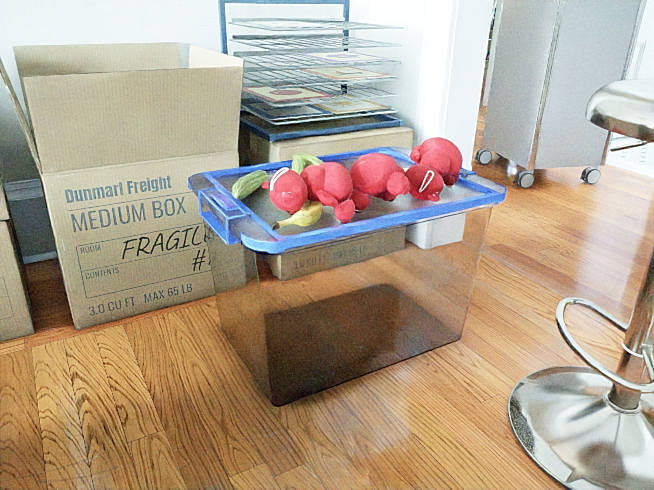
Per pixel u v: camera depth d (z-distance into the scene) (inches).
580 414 40.78
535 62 88.06
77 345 50.36
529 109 90.69
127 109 45.45
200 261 56.39
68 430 40.67
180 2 63.60
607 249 71.91
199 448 39.32
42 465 37.65
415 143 68.36
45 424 41.19
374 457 38.87
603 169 105.60
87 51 59.66
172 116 47.92
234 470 37.57
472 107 65.36
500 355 50.21
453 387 45.98
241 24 59.76
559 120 89.86
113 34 61.36
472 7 59.61
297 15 71.38
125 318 54.64
